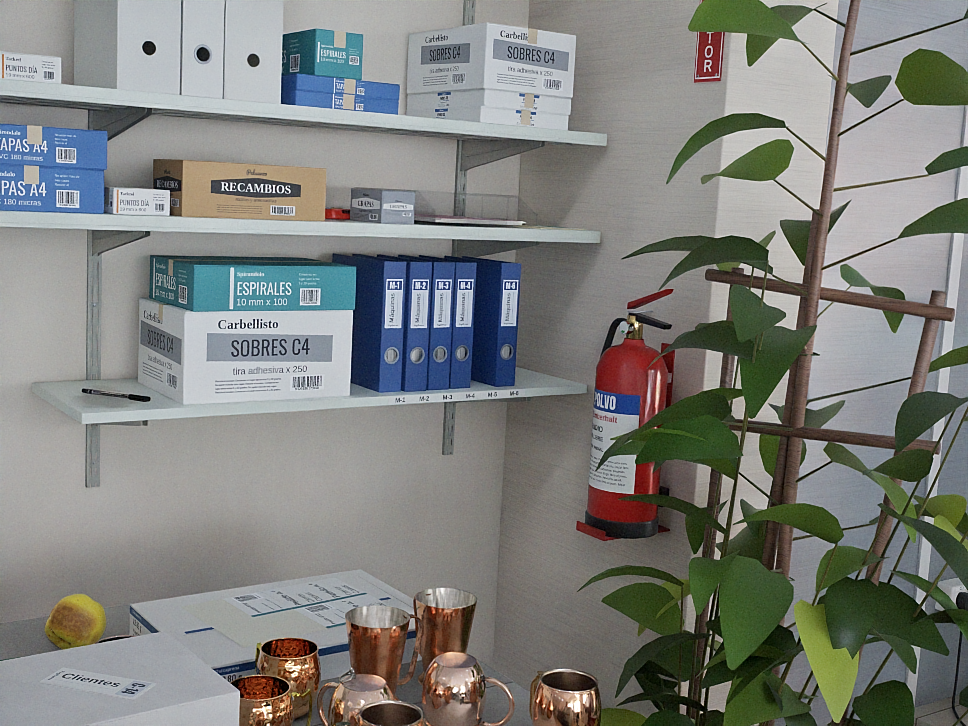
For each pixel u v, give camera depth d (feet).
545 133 8.373
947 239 9.851
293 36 7.673
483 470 9.912
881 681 10.204
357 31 8.733
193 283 7.224
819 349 9.178
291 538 9.020
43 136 6.609
